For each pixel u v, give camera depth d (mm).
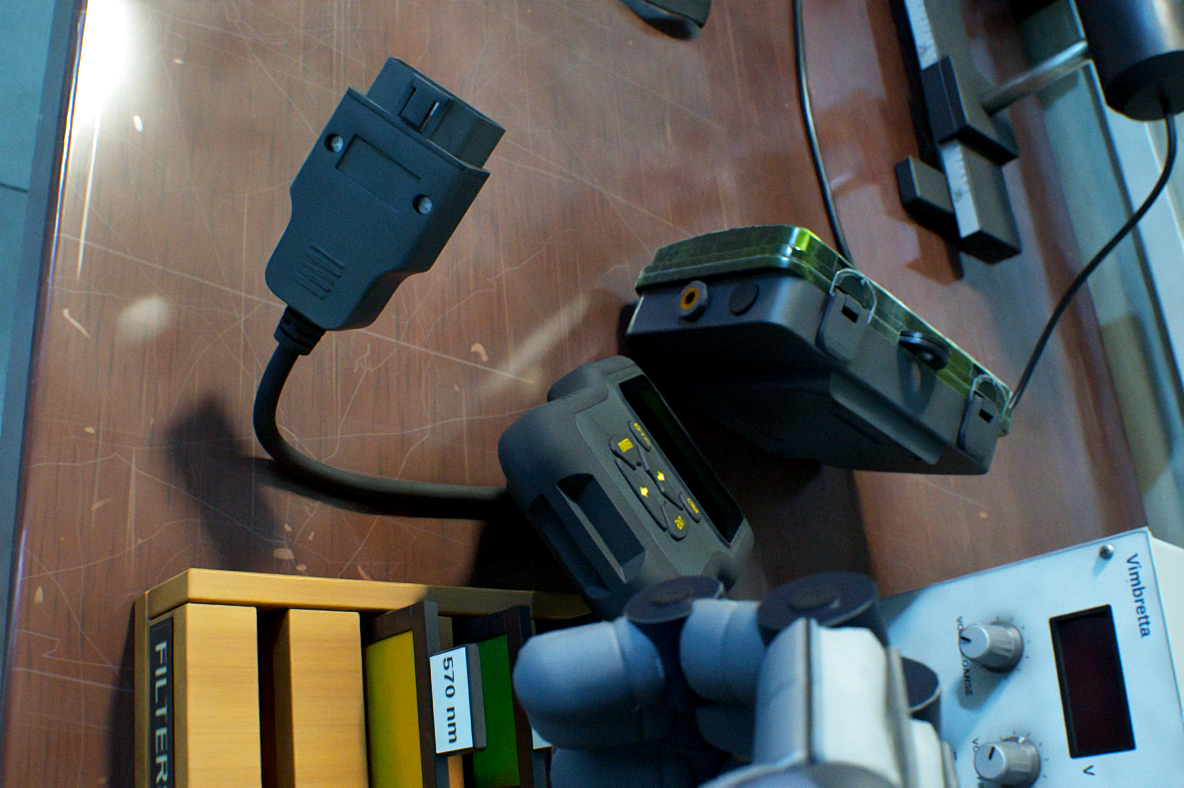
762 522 461
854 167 604
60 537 283
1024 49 837
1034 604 416
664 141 501
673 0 522
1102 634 395
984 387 425
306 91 380
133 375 309
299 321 299
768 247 382
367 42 406
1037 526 610
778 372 410
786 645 121
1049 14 864
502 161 431
